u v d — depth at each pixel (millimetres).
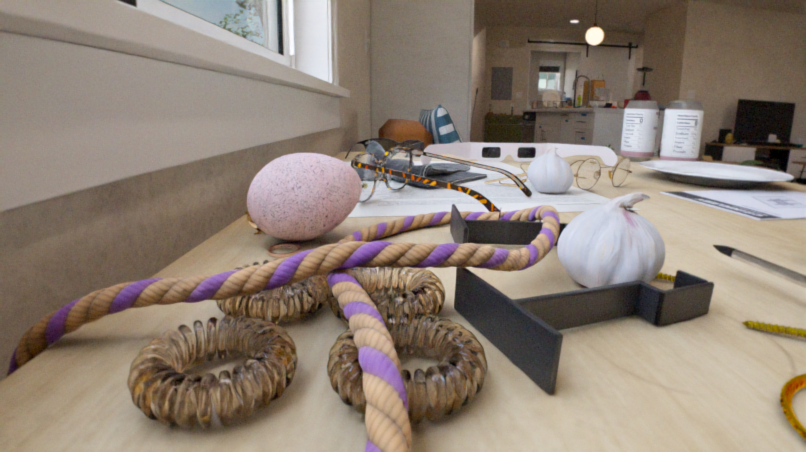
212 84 418
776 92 5789
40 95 206
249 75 488
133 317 182
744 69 5704
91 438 111
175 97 348
